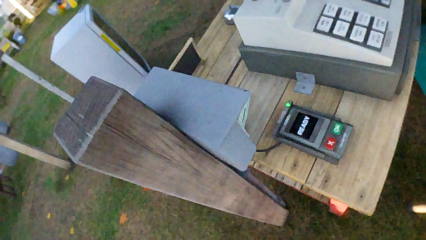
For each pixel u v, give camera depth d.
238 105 0.281
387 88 0.437
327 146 0.459
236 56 0.767
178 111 0.327
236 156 0.325
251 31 0.546
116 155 0.236
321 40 0.447
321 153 0.473
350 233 0.948
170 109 0.337
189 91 0.336
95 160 0.218
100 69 1.819
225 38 0.841
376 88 0.457
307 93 0.575
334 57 0.470
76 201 1.952
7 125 3.870
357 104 0.504
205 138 0.281
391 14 0.418
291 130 0.514
